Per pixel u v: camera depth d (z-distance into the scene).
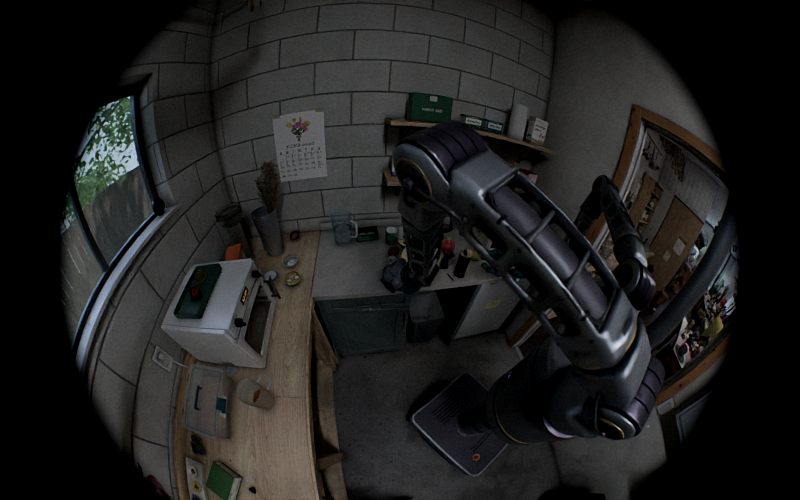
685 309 0.114
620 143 0.547
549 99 0.917
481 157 0.217
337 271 1.127
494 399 0.591
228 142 0.837
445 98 0.842
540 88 0.876
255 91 0.693
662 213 1.601
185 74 0.307
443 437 0.969
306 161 1.072
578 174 0.917
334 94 0.843
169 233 0.539
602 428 0.134
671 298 2.147
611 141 0.601
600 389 0.148
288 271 1.098
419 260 0.553
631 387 0.108
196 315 0.470
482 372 1.569
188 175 0.623
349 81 0.807
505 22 0.541
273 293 0.973
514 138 1.007
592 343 0.148
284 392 0.622
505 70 0.808
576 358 0.176
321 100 0.850
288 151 1.001
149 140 0.314
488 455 0.845
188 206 0.663
